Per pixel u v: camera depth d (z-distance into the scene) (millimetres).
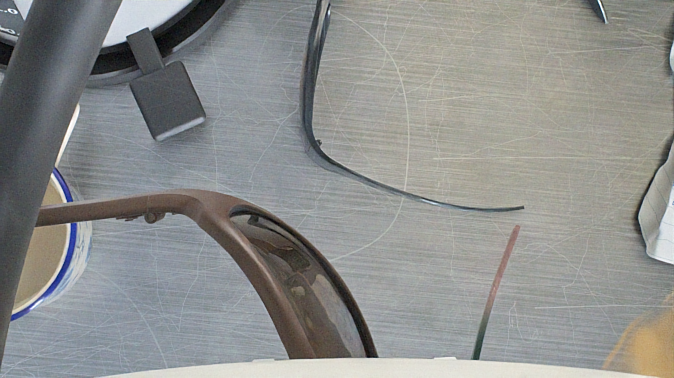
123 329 589
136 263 592
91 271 591
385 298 596
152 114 555
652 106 609
